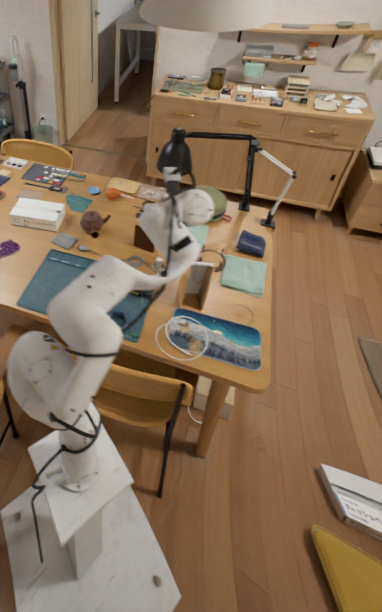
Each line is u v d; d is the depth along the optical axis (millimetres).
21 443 1718
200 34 2780
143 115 4291
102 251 1612
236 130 2649
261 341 1275
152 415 1387
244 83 2823
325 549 1476
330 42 2544
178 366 1234
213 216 1717
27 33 3251
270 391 1883
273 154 2675
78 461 997
